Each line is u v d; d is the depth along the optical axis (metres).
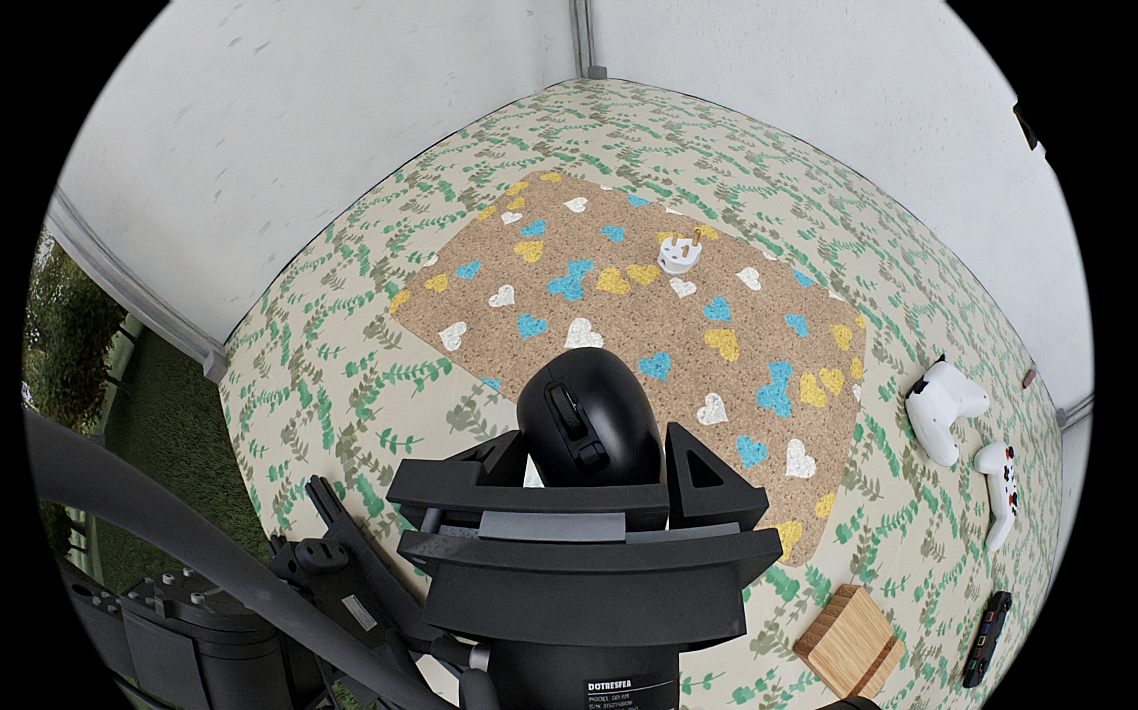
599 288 0.329
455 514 0.096
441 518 0.096
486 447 0.129
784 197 0.384
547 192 0.409
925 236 0.342
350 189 0.469
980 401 0.156
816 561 0.197
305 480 0.277
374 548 0.245
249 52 0.150
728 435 0.253
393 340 0.336
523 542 0.081
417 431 0.289
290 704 0.066
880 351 0.266
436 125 0.522
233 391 0.345
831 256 0.329
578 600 0.066
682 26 0.420
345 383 0.321
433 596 0.070
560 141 0.484
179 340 0.282
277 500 0.269
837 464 0.225
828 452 0.232
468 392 0.300
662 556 0.068
